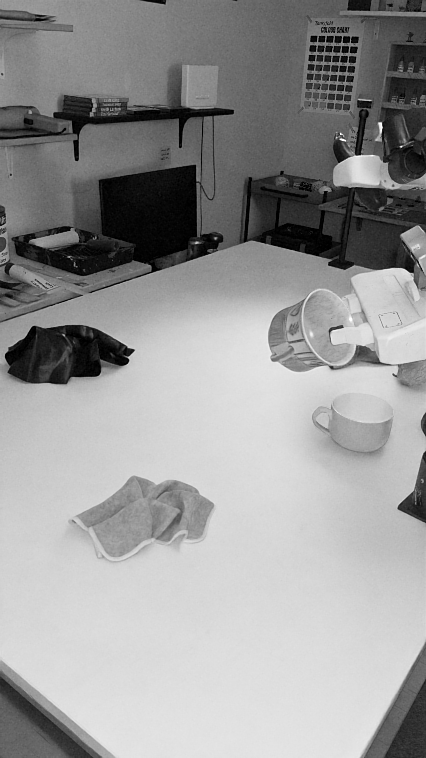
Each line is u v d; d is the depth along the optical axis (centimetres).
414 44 282.9
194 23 260.3
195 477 97.1
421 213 283.9
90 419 110.4
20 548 81.7
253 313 159.1
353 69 309.2
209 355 136.0
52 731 116.2
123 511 84.3
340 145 136.6
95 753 63.4
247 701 64.2
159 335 144.0
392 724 120.9
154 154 265.2
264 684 66.0
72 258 188.9
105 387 121.0
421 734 144.3
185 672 66.8
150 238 247.9
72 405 114.3
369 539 86.7
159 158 268.3
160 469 98.5
